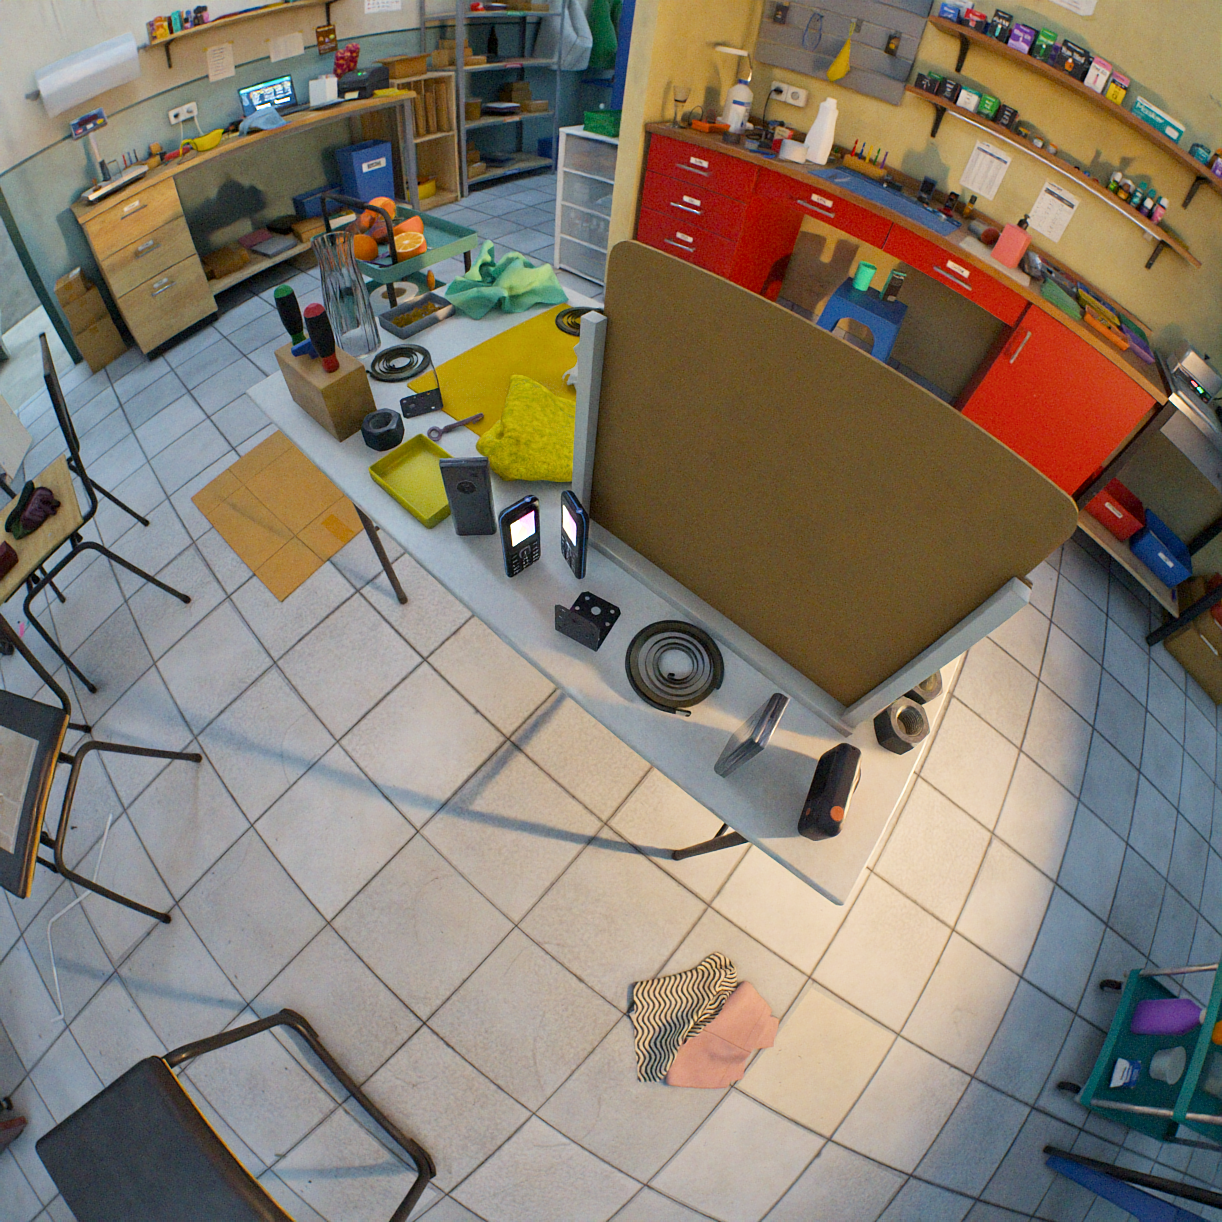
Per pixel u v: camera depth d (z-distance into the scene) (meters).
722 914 1.033
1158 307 1.167
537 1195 0.659
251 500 1.444
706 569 0.528
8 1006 0.523
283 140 1.987
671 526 0.519
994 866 1.119
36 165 0.931
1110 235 1.144
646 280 0.341
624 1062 0.848
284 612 1.275
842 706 0.521
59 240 1.301
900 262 1.812
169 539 1.340
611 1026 0.887
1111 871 1.108
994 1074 0.816
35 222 1.119
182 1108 0.357
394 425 0.634
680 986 0.933
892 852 1.130
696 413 0.400
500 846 1.061
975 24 0.837
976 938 1.017
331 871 0.974
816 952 0.998
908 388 0.274
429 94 2.170
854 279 1.717
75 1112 0.272
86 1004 0.636
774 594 0.483
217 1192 0.288
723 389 0.367
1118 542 1.586
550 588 0.573
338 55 1.563
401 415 0.692
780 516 0.415
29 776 0.546
